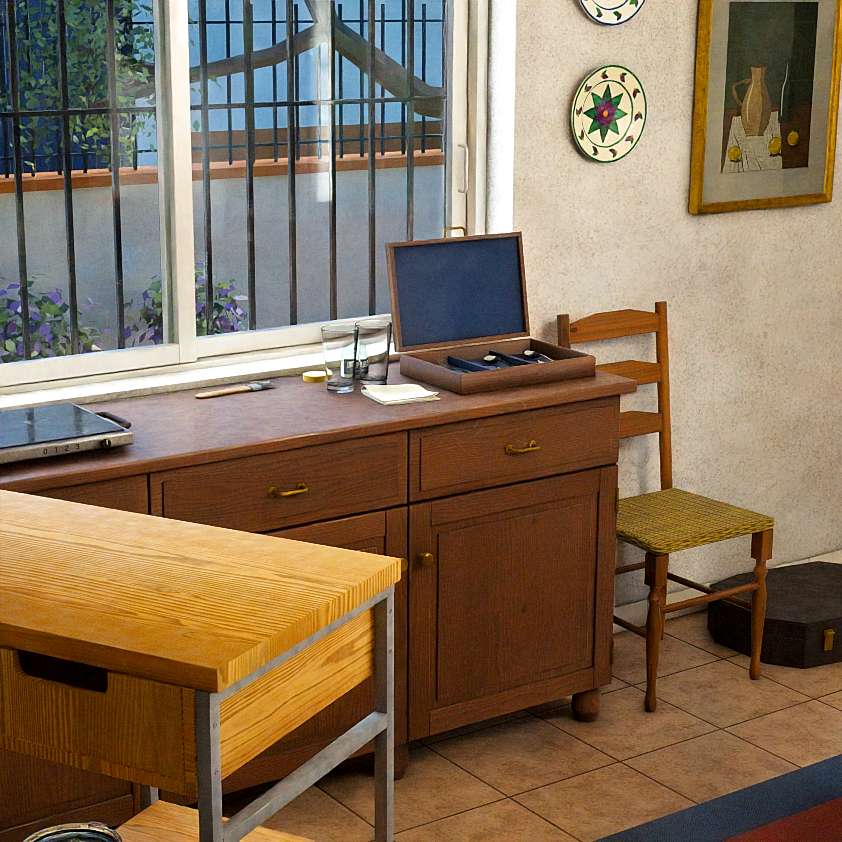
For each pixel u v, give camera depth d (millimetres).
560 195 4602
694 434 5070
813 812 3931
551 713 4477
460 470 3964
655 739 4324
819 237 5206
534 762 4193
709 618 5045
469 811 3941
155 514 3536
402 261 4254
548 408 4083
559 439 4117
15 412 3670
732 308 5055
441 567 3996
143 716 2258
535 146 4522
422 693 4038
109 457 3489
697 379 5032
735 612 4883
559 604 4231
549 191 4578
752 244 5050
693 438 5071
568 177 4606
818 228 5196
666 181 4808
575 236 4660
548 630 4228
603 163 4665
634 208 4761
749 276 5069
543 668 4244
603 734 4352
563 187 4603
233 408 3900
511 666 4182
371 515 3850
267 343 4357
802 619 4771
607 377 4229
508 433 4023
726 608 4911
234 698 2305
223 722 2287
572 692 4315
